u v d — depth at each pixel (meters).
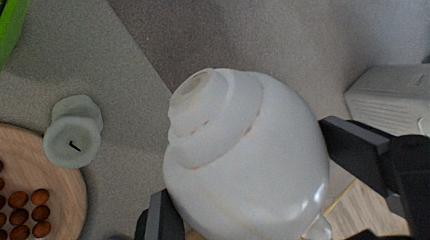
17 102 0.291
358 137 0.098
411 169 0.073
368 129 0.107
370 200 2.213
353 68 1.902
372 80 1.830
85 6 0.309
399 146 0.083
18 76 0.289
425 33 2.258
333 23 1.755
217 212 0.098
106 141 0.339
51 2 0.293
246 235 0.101
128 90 0.343
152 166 0.370
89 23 0.313
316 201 0.106
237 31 1.438
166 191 0.116
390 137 0.097
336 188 1.992
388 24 2.017
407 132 1.627
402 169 0.074
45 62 0.298
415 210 0.055
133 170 0.359
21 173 0.288
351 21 1.830
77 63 0.313
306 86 1.719
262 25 1.506
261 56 1.530
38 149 0.293
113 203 0.353
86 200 0.324
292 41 1.619
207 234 0.109
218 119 0.097
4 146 0.281
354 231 2.167
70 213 0.318
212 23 1.366
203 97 0.100
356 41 1.879
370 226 2.263
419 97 1.464
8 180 0.284
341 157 0.115
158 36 1.251
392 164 0.085
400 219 2.472
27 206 0.295
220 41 1.400
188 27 1.312
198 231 0.113
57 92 0.307
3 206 0.279
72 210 0.318
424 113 1.449
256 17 1.481
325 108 1.826
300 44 1.650
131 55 0.339
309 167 0.099
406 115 1.555
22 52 0.288
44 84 0.301
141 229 0.101
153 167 0.371
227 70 0.114
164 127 0.371
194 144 0.100
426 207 0.055
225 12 1.391
